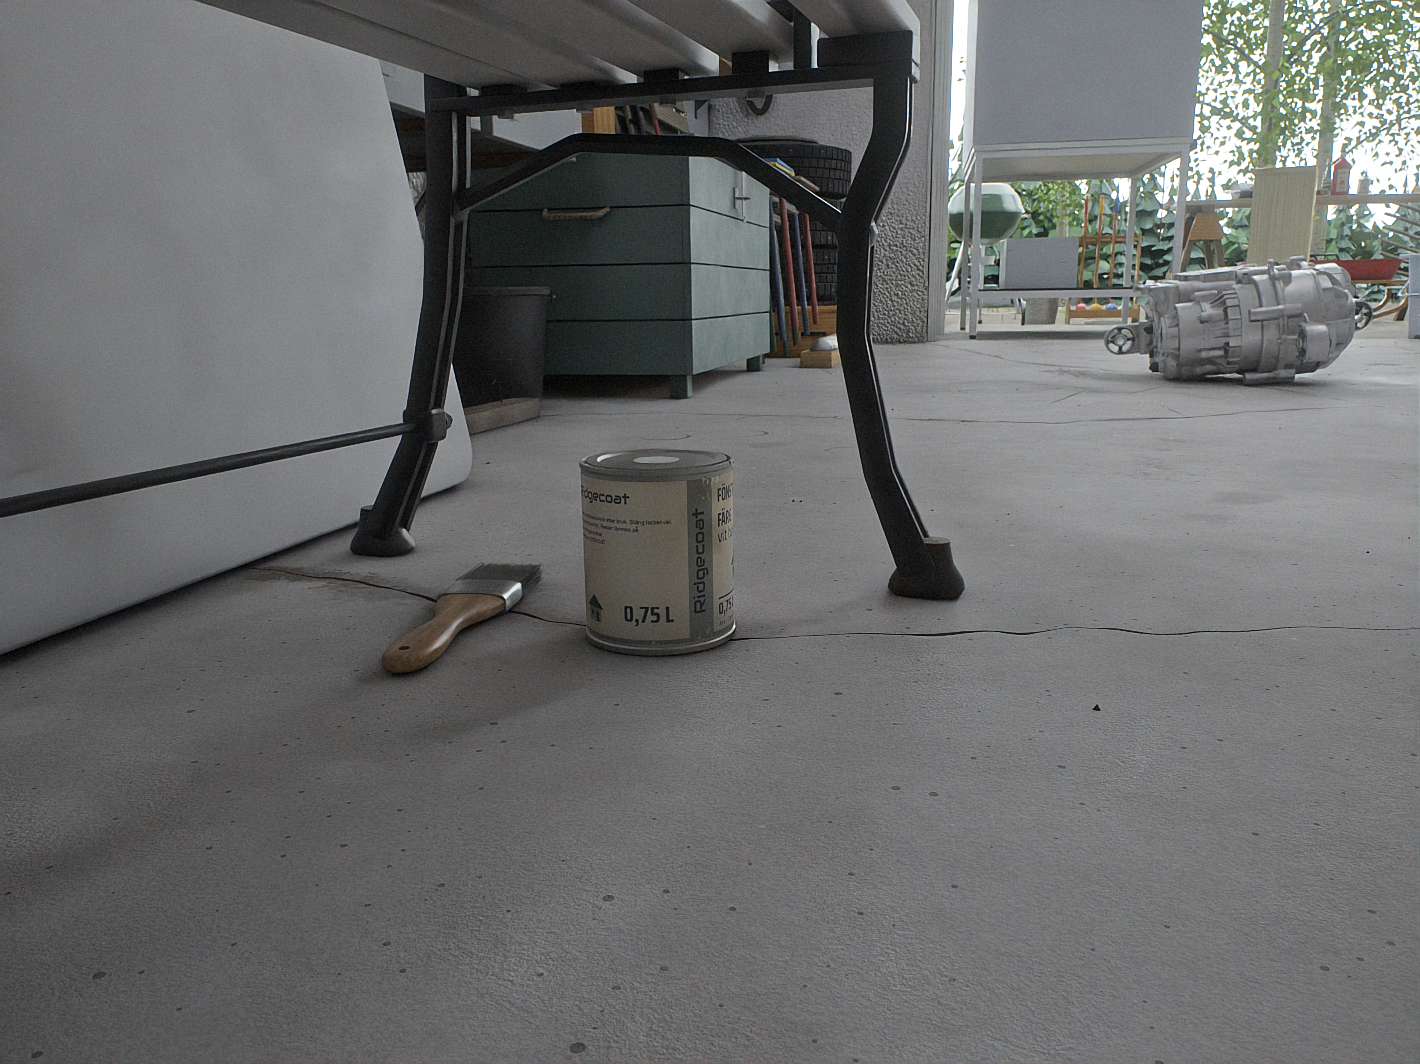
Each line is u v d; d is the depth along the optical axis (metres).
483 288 2.055
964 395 2.351
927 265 4.660
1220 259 6.565
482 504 1.190
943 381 2.717
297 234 1.038
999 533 1.012
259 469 0.934
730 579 0.706
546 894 0.412
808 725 0.570
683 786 0.501
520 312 2.103
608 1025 0.339
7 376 0.709
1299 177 5.934
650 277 2.318
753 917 0.396
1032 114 4.783
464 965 0.370
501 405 1.919
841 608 0.780
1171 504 1.139
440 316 0.891
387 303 1.176
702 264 2.626
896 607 0.781
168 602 0.819
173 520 0.830
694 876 0.424
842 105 4.594
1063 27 4.688
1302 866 0.426
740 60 0.770
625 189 2.290
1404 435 1.628
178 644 0.719
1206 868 0.425
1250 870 0.423
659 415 2.048
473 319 2.076
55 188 0.770
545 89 0.856
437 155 0.859
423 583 0.865
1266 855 0.434
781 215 3.206
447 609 0.738
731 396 2.408
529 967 0.368
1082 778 0.504
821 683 0.631
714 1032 0.335
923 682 0.630
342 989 0.358
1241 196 6.469
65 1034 0.338
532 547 0.985
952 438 1.671
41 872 0.434
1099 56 4.688
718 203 2.509
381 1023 0.341
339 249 1.103
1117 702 0.595
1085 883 0.416
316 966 0.370
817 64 0.749
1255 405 2.073
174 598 0.830
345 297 1.100
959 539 0.990
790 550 0.958
